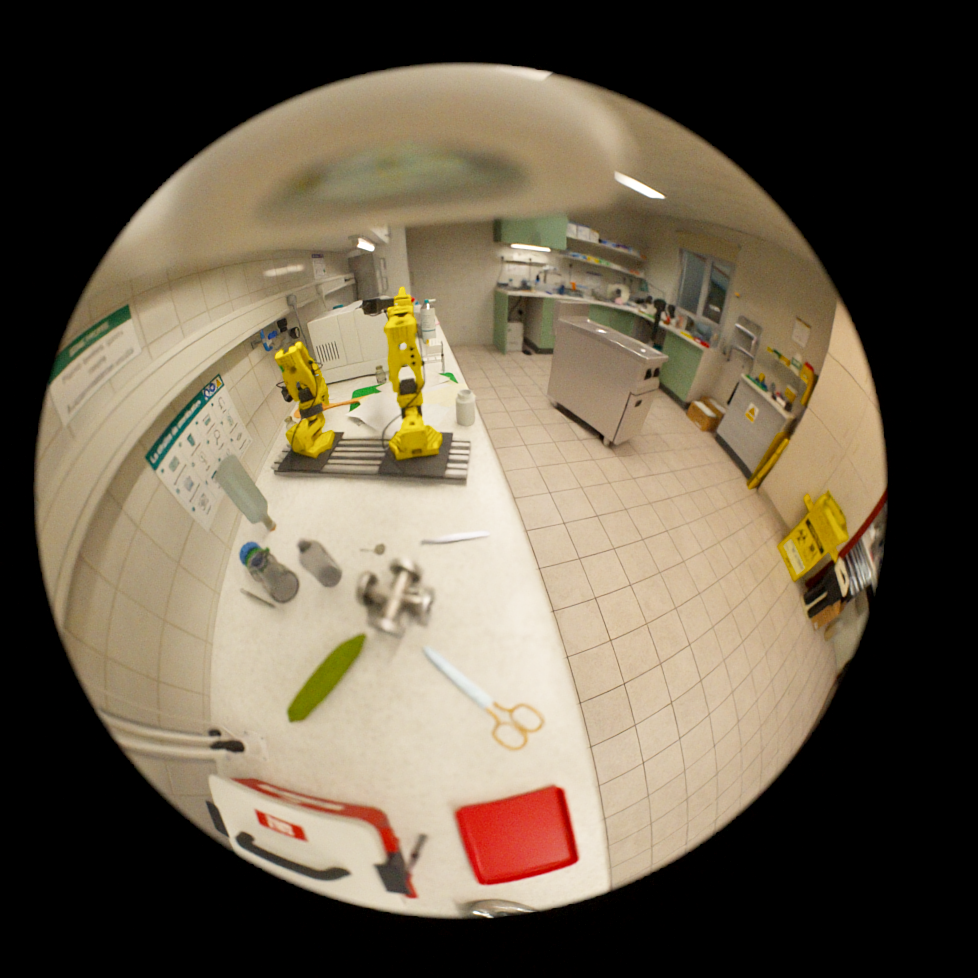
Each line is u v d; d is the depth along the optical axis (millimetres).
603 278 2892
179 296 206
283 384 733
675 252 1843
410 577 378
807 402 800
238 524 476
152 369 179
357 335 790
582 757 205
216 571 370
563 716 254
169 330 215
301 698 242
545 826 129
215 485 406
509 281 2857
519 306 3261
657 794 384
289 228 77
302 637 333
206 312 308
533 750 225
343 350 817
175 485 286
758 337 1274
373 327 781
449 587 397
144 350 167
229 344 379
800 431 905
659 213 1541
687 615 1043
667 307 1983
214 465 406
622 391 1593
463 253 2587
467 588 395
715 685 709
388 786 188
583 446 2001
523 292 2643
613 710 806
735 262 1012
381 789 183
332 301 1185
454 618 364
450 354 1027
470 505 502
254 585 385
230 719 205
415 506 504
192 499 331
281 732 219
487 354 3339
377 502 513
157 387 199
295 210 71
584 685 920
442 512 493
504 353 3272
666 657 920
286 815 80
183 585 269
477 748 234
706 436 2168
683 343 2146
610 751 662
